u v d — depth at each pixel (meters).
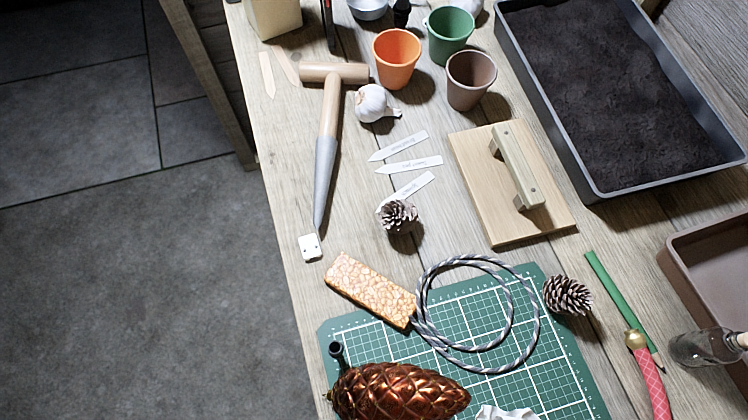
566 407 0.489
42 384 1.283
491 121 0.656
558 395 0.494
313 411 1.261
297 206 0.593
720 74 0.692
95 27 1.894
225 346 1.334
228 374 1.301
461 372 0.503
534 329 0.521
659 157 0.591
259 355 1.325
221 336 1.347
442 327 0.524
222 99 1.232
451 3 0.721
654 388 0.487
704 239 0.575
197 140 1.655
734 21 0.650
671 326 0.531
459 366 0.506
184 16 0.971
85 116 1.696
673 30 0.751
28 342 1.332
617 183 0.572
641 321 0.533
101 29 1.889
